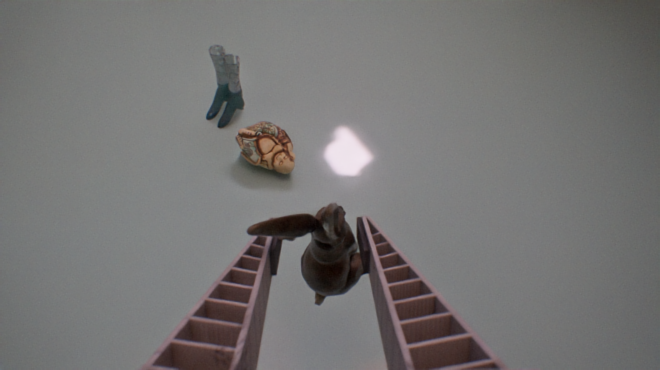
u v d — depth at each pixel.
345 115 0.434
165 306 0.332
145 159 0.398
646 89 0.469
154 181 0.386
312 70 0.463
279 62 0.466
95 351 0.314
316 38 0.488
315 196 0.386
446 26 0.507
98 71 0.449
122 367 0.309
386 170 0.403
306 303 0.338
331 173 0.399
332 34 0.492
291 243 0.362
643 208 0.394
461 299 0.344
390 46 0.486
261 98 0.440
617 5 0.540
